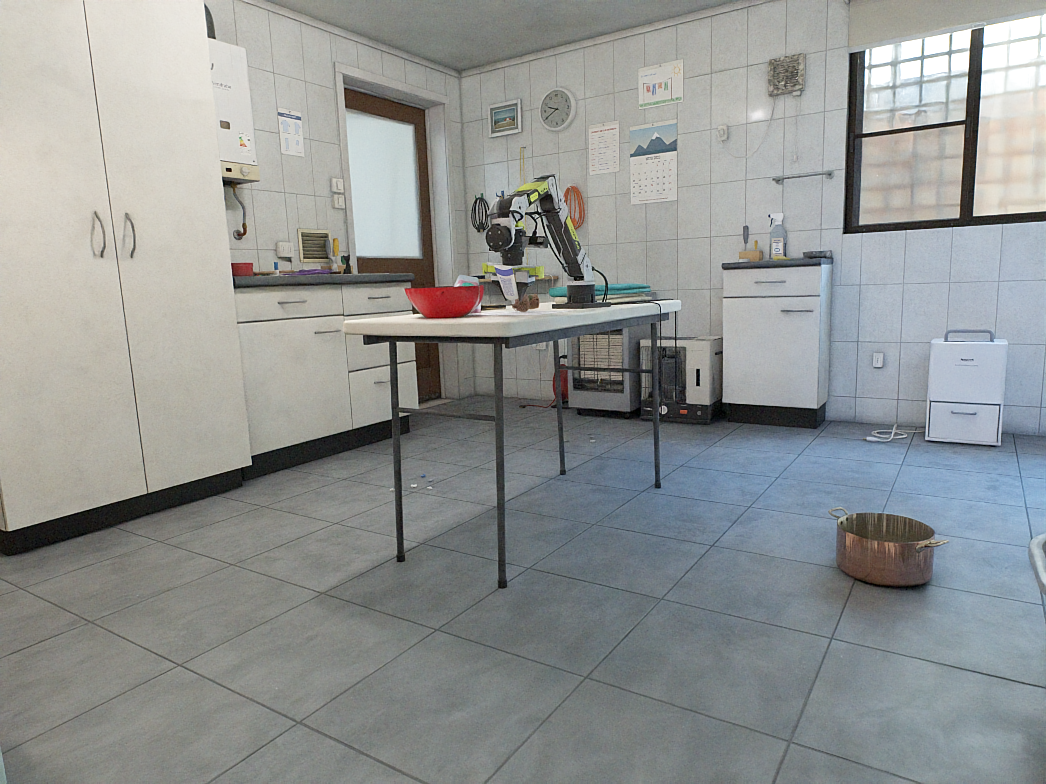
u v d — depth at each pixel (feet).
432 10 12.232
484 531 7.675
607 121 14.088
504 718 4.372
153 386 8.466
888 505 8.008
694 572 6.407
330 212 12.989
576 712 4.404
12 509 7.287
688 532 7.408
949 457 9.906
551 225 6.906
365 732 4.288
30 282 7.309
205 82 8.807
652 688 4.630
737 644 5.137
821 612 5.568
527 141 15.176
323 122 12.736
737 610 5.654
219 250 9.097
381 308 11.889
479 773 3.890
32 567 7.143
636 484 9.195
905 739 4.035
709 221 13.269
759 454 10.468
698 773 3.824
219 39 10.944
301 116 12.324
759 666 4.840
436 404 15.929
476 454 11.140
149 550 7.492
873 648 5.020
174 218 8.568
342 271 12.816
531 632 5.430
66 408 7.667
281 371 10.248
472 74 15.644
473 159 16.030
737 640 5.193
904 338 11.766
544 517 8.053
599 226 14.547
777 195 12.525
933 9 10.792
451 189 15.816
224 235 9.145
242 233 11.289
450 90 15.661
